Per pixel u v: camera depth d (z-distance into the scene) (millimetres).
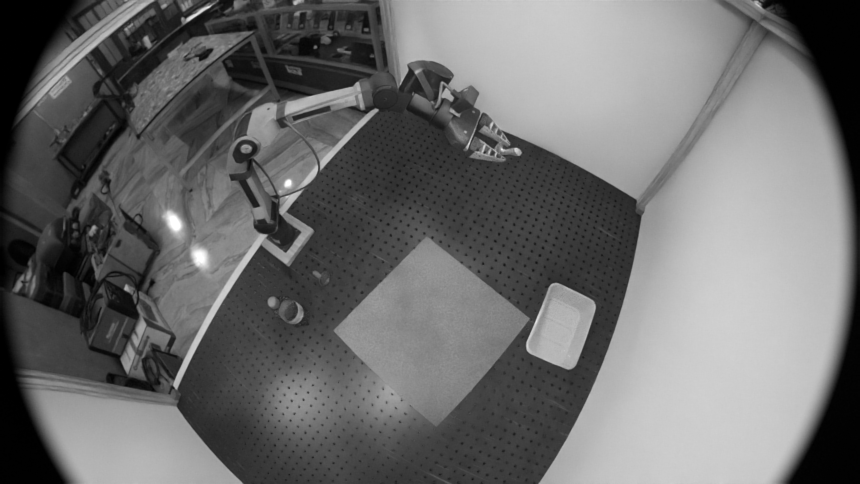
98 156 2680
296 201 915
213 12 2390
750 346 186
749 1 156
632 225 837
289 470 572
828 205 95
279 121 464
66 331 822
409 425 637
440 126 552
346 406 658
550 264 795
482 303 757
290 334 738
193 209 1855
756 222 241
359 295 780
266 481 548
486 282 783
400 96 497
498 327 729
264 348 720
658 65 468
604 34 504
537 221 853
